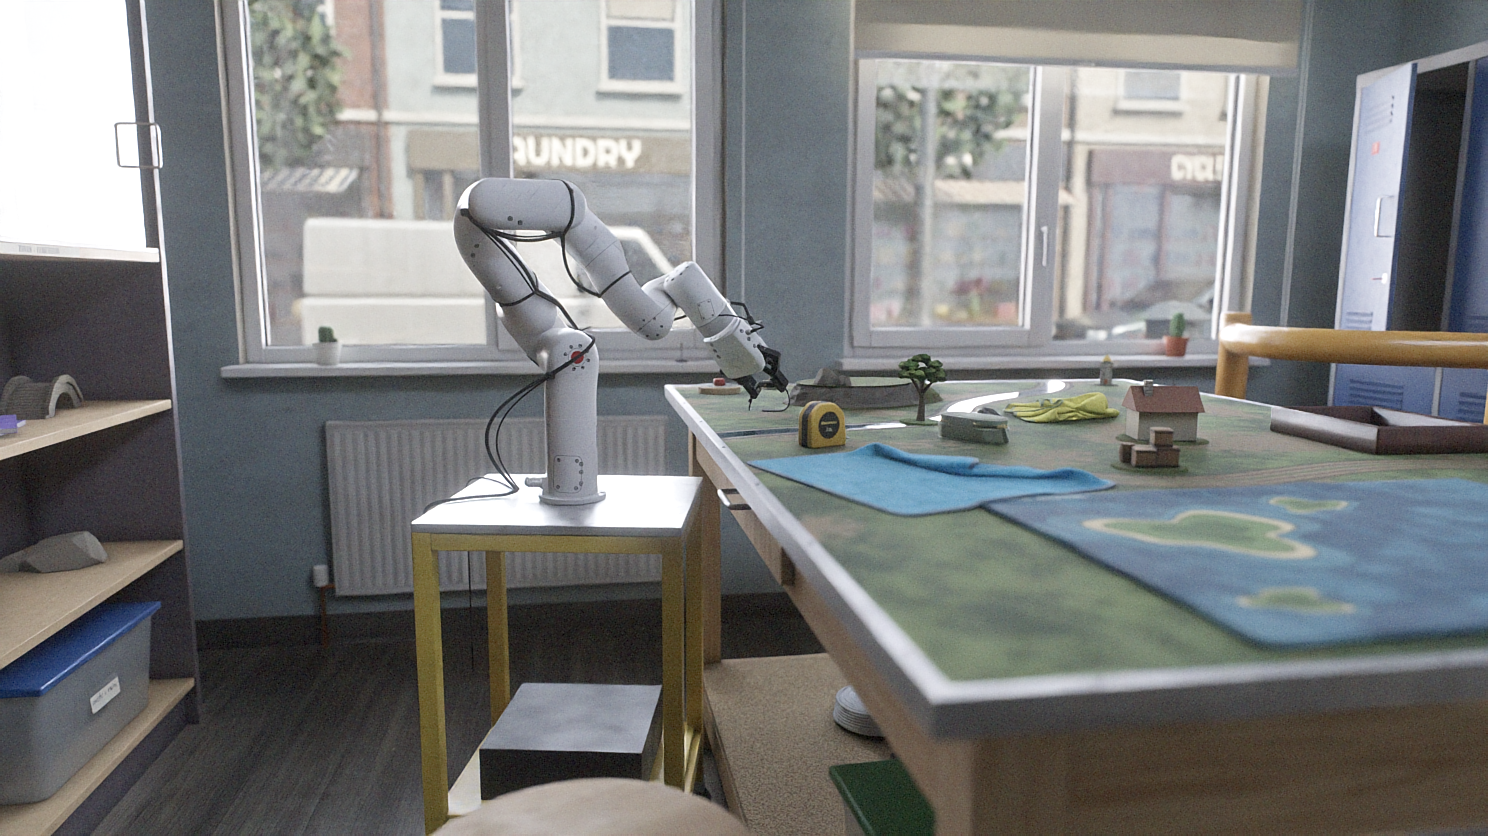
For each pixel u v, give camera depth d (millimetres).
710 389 2184
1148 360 3319
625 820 885
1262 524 1003
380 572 3042
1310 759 705
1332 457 1409
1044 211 3310
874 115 3170
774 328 3185
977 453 1434
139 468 2417
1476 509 1072
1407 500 1117
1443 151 3072
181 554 2462
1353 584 802
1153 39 3137
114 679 2153
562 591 3198
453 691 2738
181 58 2792
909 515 1041
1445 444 1437
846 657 1005
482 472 3048
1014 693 589
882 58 2998
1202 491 1154
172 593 2472
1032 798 661
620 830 869
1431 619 713
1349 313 3024
